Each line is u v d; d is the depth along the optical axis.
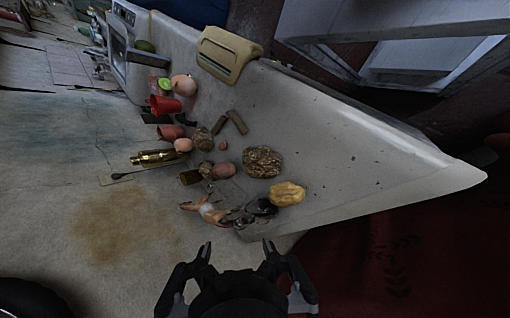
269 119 0.320
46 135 0.737
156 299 0.452
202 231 0.647
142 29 0.656
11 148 0.635
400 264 0.293
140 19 0.633
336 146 0.243
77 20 2.566
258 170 0.334
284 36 0.318
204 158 0.598
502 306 0.167
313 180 0.289
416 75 0.618
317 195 0.292
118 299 0.427
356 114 0.223
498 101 0.586
